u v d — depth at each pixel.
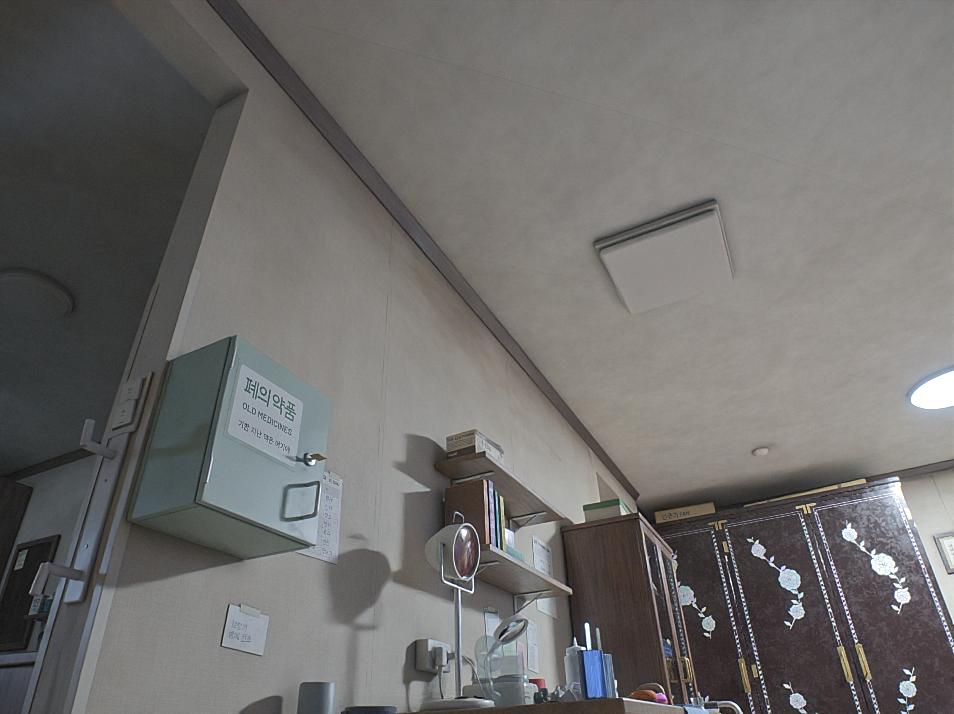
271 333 1.366
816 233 2.301
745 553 4.130
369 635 1.376
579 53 1.678
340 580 1.341
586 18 1.594
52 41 1.577
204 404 0.968
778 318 2.759
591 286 2.532
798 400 3.429
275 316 1.395
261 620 1.107
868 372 3.193
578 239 2.298
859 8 1.573
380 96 1.771
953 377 3.173
